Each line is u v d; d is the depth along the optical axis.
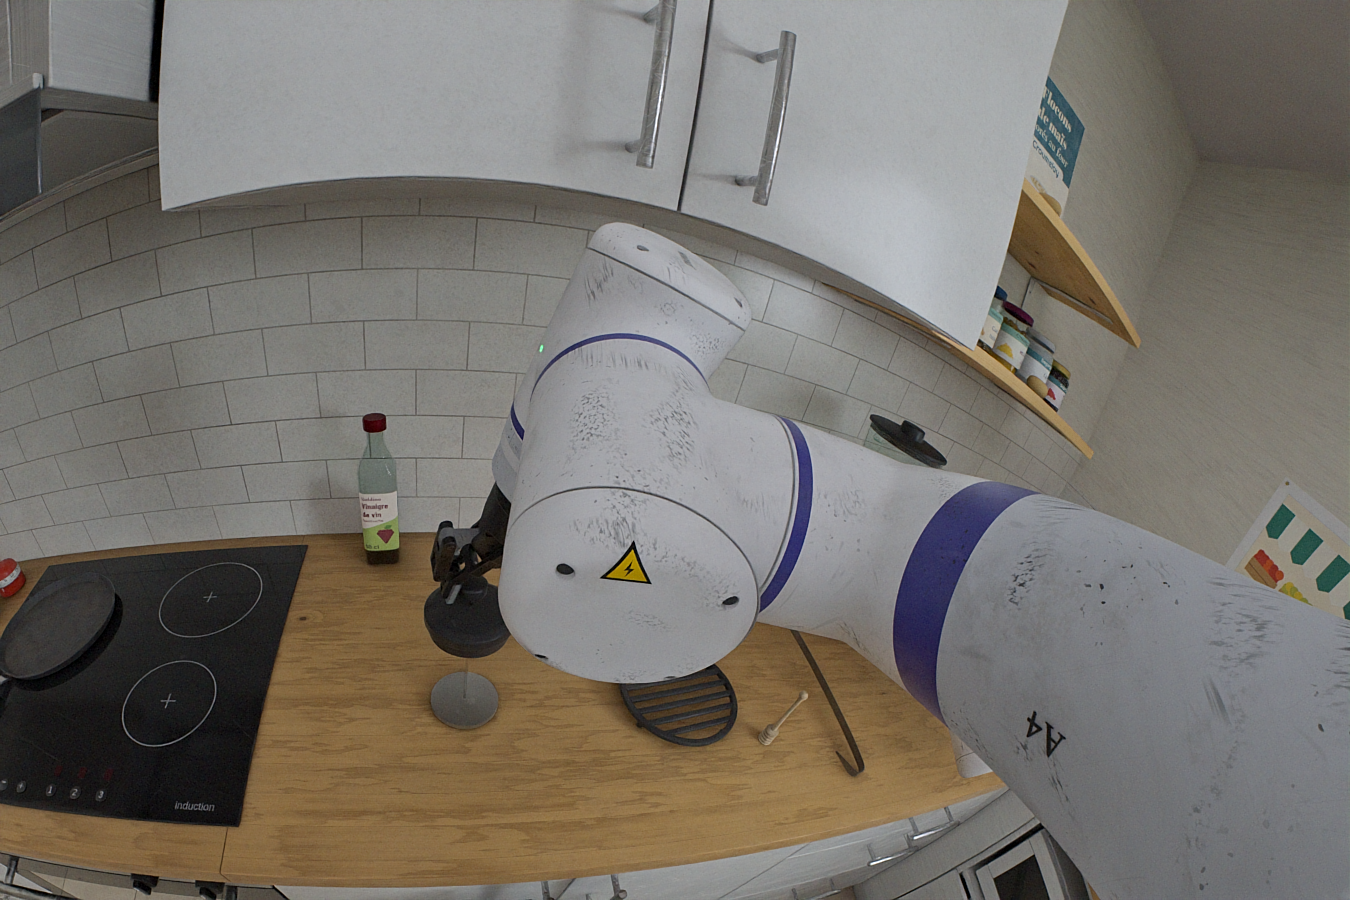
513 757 0.589
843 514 0.161
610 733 0.622
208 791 0.515
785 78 0.128
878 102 0.128
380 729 0.599
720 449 0.162
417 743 0.591
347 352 0.605
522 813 0.543
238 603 0.714
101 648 0.633
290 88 0.163
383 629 0.707
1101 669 0.056
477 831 0.525
